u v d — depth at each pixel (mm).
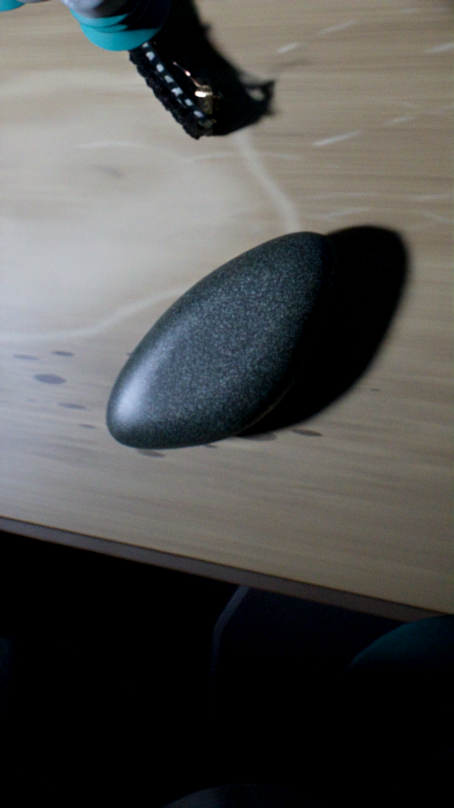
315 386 263
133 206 304
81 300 300
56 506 281
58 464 285
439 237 262
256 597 866
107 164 313
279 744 820
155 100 313
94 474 280
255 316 251
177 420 251
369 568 242
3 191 326
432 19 284
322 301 250
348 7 296
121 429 259
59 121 326
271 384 246
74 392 291
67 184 316
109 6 212
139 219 301
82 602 1183
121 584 1171
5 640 76
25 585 1219
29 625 1200
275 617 855
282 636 847
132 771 74
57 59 335
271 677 840
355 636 824
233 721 841
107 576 1181
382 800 70
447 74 277
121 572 1176
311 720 816
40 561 1222
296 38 300
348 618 831
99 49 329
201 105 296
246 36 308
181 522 265
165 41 319
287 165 287
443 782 65
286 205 283
